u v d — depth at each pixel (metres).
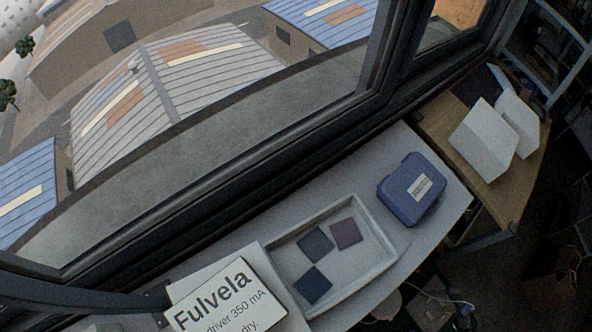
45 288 0.142
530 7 0.769
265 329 0.264
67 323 0.368
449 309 0.546
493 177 0.471
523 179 0.493
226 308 0.278
